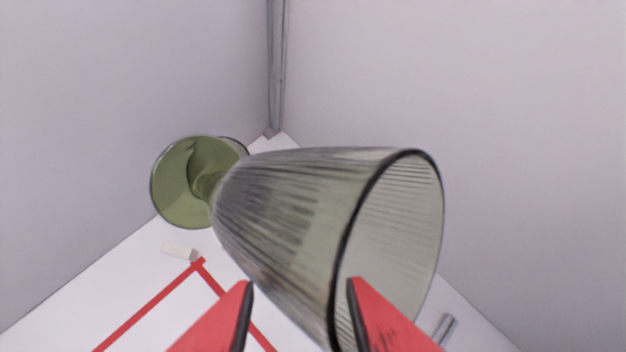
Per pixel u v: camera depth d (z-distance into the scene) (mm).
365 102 347
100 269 437
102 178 328
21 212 279
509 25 193
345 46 311
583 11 164
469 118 261
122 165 338
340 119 409
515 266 349
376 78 309
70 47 211
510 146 250
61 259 376
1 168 235
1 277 319
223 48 327
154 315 423
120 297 426
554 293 331
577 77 185
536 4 176
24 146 237
